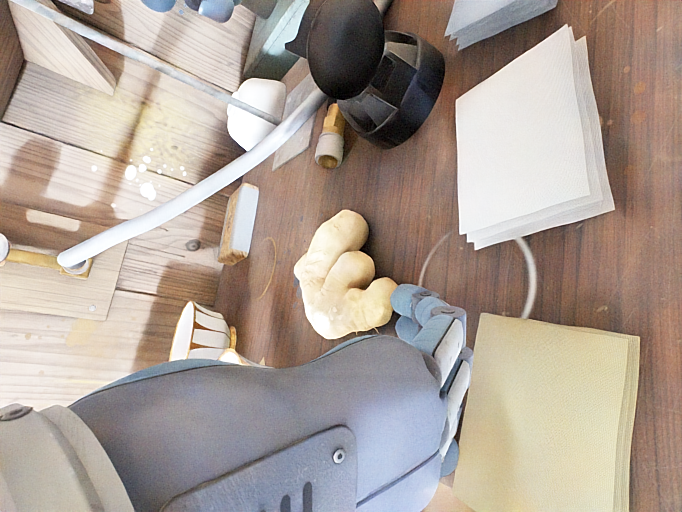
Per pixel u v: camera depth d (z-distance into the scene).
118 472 0.062
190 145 0.618
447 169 0.238
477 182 0.190
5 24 0.426
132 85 0.578
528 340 0.160
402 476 0.094
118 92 0.567
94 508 0.052
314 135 0.431
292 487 0.073
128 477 0.062
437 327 0.124
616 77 0.166
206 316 0.460
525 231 0.180
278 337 0.381
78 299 0.507
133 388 0.073
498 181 0.180
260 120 0.542
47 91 0.520
